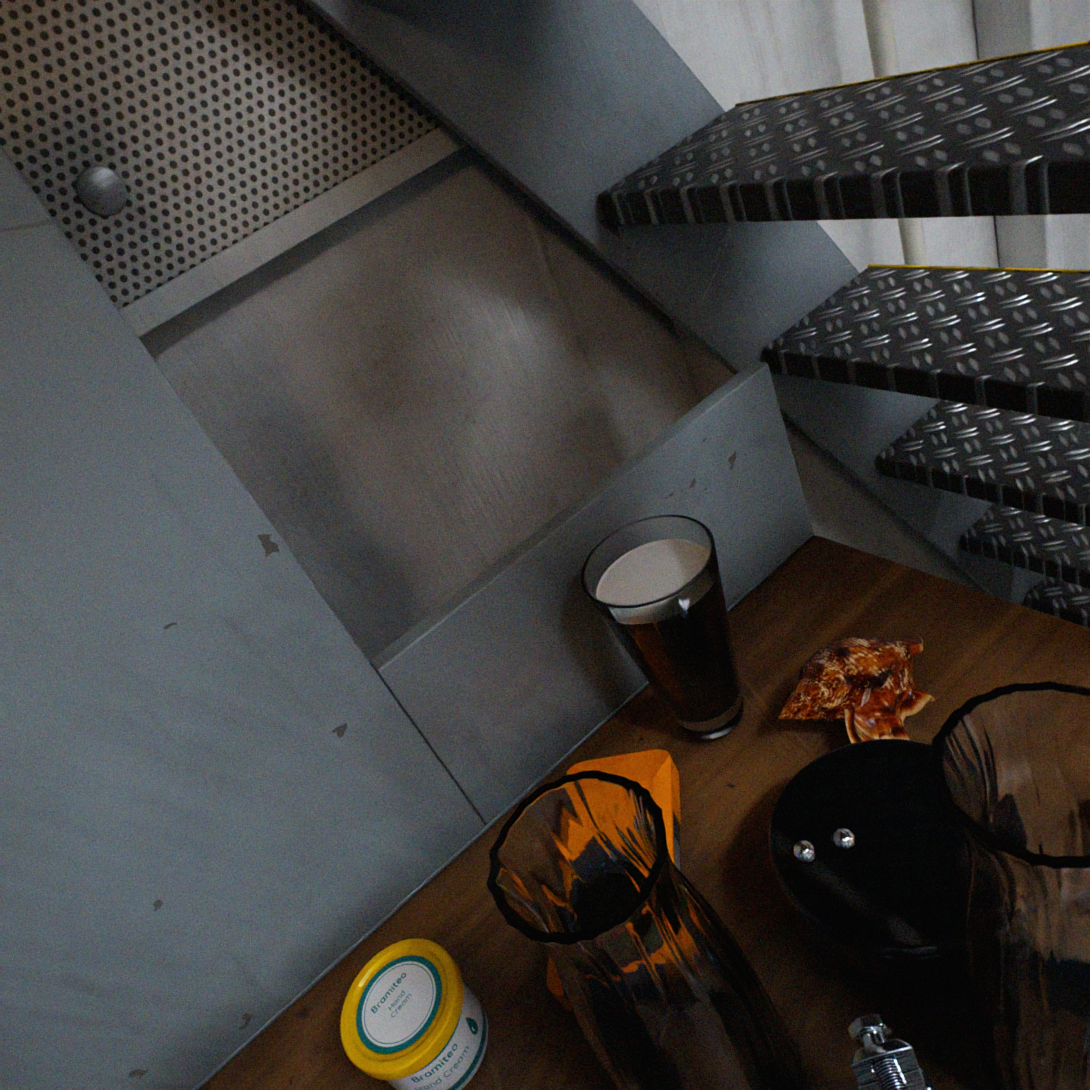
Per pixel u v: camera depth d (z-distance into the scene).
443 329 0.759
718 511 0.623
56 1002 0.457
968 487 0.929
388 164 0.659
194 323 0.648
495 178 0.744
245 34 0.584
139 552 0.413
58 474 0.385
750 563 0.659
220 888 0.491
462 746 0.557
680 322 0.798
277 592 0.457
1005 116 0.481
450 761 0.556
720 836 0.512
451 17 0.604
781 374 0.889
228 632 0.449
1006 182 0.435
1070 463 0.877
